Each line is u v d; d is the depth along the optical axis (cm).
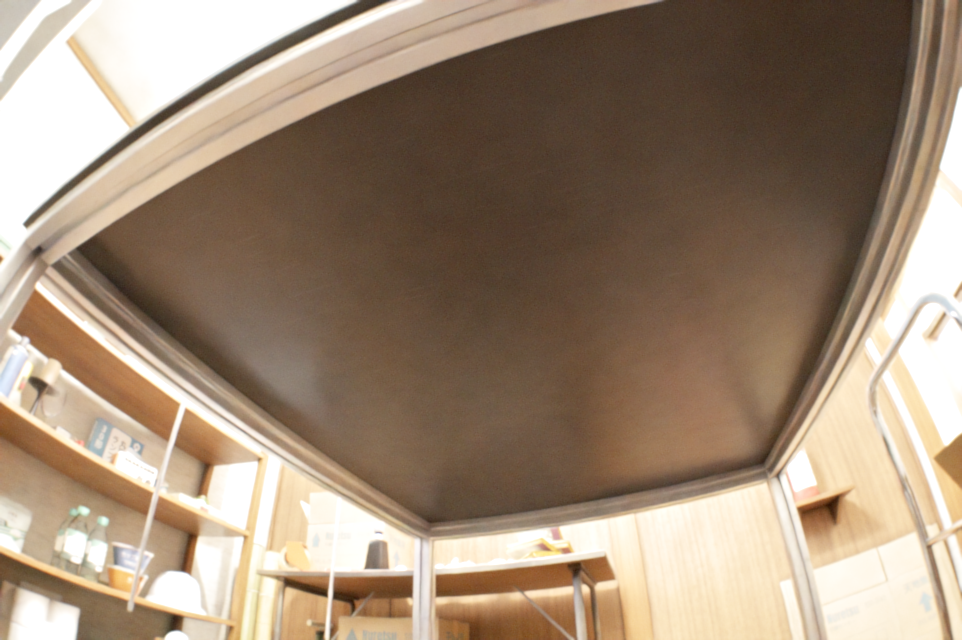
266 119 30.5
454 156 38.6
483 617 180.9
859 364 184.5
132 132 34.0
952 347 260.2
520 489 101.7
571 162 39.1
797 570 82.1
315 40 28.7
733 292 52.3
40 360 137.1
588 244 46.5
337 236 45.0
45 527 120.4
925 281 268.6
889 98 31.0
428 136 37.0
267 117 30.4
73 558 101.6
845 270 49.1
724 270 49.4
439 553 206.0
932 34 22.7
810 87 31.7
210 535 181.6
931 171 31.9
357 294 51.5
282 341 57.9
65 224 37.0
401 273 49.2
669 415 76.4
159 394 155.7
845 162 37.2
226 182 39.2
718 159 38.3
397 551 182.6
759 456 96.6
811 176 38.9
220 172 38.4
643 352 61.4
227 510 216.0
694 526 174.8
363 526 178.7
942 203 227.9
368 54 28.3
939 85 25.0
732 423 80.9
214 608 184.9
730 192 41.0
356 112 35.0
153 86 186.6
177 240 44.1
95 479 132.9
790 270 49.3
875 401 80.4
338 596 183.2
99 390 154.9
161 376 56.5
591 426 78.0
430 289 51.2
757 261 48.2
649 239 45.9
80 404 151.4
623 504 108.8
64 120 157.5
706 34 29.5
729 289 51.9
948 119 27.2
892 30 25.9
